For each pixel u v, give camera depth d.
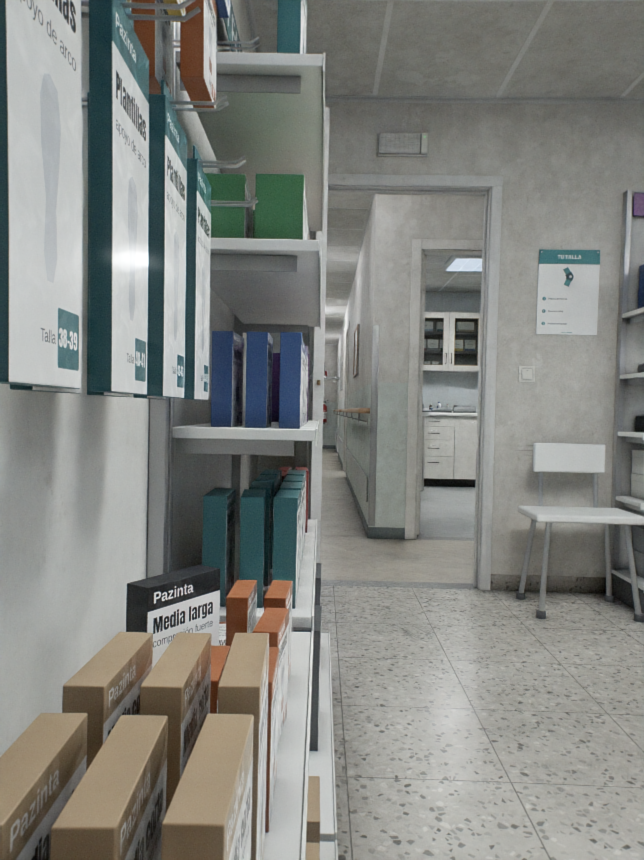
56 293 0.413
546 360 3.437
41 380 0.393
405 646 2.608
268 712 0.640
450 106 3.404
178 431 1.229
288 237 1.264
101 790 0.351
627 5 2.642
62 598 0.806
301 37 1.304
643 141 3.402
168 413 1.202
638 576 3.294
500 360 3.439
